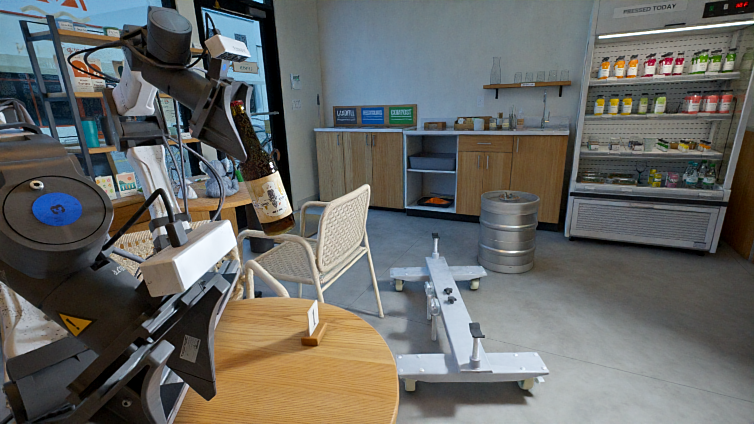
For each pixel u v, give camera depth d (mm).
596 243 3235
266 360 709
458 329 1729
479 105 3970
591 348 1895
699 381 1670
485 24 3752
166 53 575
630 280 2578
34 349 421
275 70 4017
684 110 3032
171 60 587
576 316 2171
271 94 4039
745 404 1548
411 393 1631
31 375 411
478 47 3833
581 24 3424
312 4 4397
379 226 3828
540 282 2578
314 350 733
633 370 1741
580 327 2068
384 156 4127
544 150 3336
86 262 272
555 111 3690
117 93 777
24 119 373
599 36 2873
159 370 273
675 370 1737
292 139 4307
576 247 3160
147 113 817
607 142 3447
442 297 2012
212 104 585
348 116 4647
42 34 2076
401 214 4216
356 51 4401
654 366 1764
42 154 308
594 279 2603
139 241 1269
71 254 244
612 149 3116
